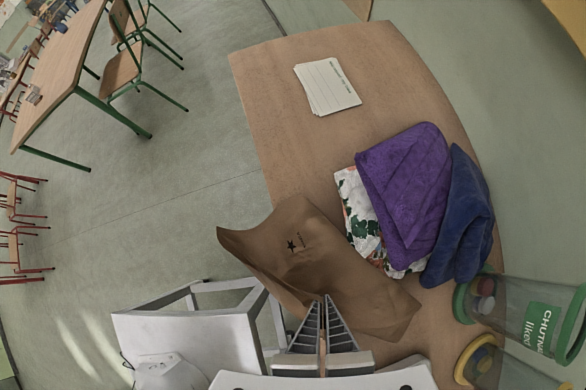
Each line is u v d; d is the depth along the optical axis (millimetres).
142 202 1260
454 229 171
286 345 776
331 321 133
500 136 180
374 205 223
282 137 308
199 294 1093
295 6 802
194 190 1201
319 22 660
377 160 212
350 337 109
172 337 435
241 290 1057
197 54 1405
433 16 204
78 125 1585
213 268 1104
